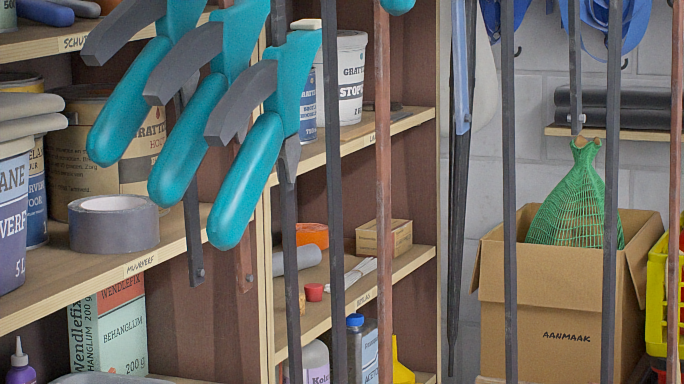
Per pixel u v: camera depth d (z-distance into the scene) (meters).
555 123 2.962
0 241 1.435
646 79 2.977
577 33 1.077
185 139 1.096
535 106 3.086
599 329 2.546
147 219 1.640
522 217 2.858
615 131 1.021
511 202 1.102
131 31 1.113
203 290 1.931
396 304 2.621
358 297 2.237
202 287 1.930
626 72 2.989
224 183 1.078
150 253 1.632
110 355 1.892
